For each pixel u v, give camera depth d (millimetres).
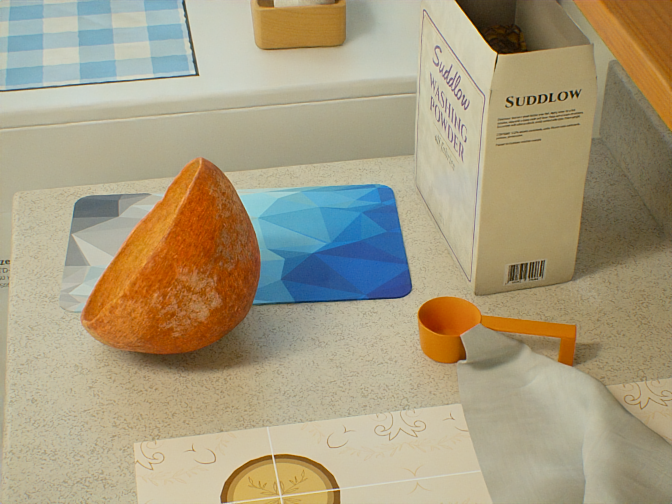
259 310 1156
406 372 1088
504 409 1046
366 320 1144
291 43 1423
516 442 1014
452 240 1206
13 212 1285
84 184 1386
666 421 1038
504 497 962
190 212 1010
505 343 1081
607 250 1229
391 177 1331
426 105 1225
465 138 1123
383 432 1028
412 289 1180
